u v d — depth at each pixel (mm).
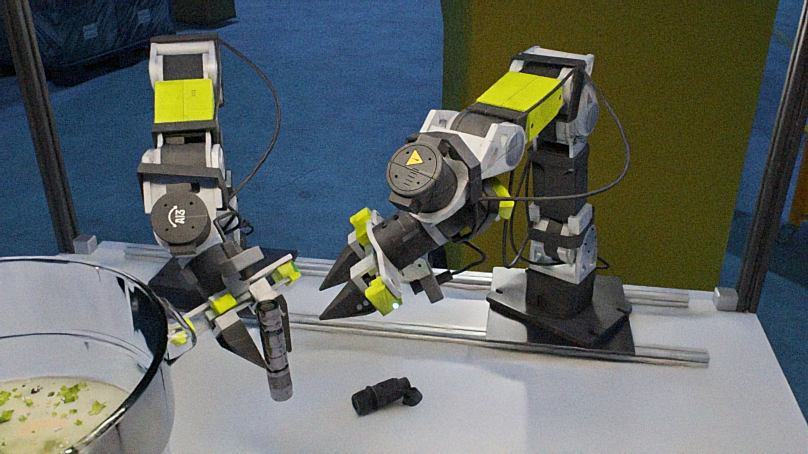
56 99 4825
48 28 4950
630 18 1873
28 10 1135
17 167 3789
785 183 1042
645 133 2019
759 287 1120
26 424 652
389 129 4322
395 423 920
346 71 5458
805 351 2410
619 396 967
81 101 4788
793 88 983
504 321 1075
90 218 3266
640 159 2052
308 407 946
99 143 4103
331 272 813
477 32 1838
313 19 7139
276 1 7987
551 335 1044
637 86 1956
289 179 3660
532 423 921
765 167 1060
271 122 4428
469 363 1028
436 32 6642
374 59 5774
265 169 3775
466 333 1058
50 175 1245
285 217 3281
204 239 783
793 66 988
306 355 1044
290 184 3606
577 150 928
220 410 941
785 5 7862
